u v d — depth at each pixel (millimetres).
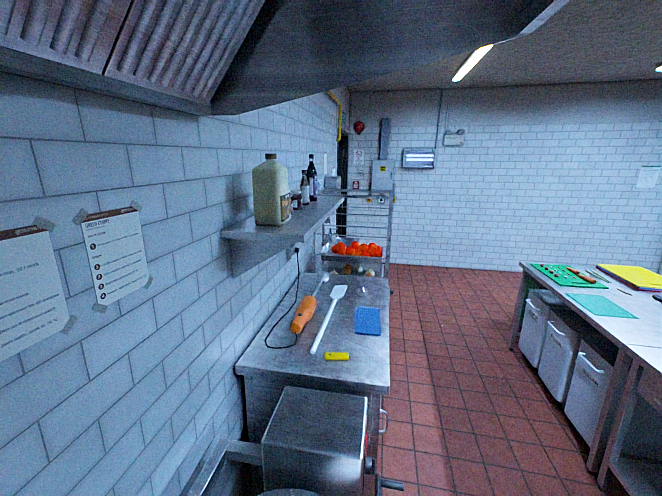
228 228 1193
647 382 1436
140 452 834
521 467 1840
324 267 2677
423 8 817
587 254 4636
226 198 1193
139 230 778
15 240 524
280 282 1897
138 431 821
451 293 4093
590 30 2404
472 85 4201
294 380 1286
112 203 700
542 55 2973
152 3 577
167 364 914
